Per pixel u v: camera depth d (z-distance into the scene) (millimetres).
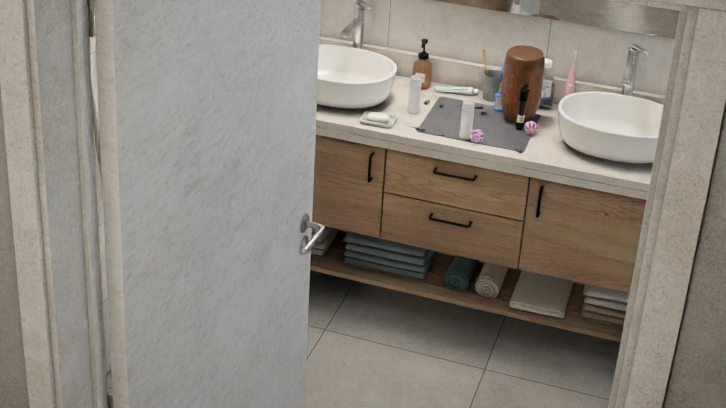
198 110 2185
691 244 1440
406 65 4339
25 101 1731
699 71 1357
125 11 1858
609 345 4165
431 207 3994
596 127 3974
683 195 1420
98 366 2051
